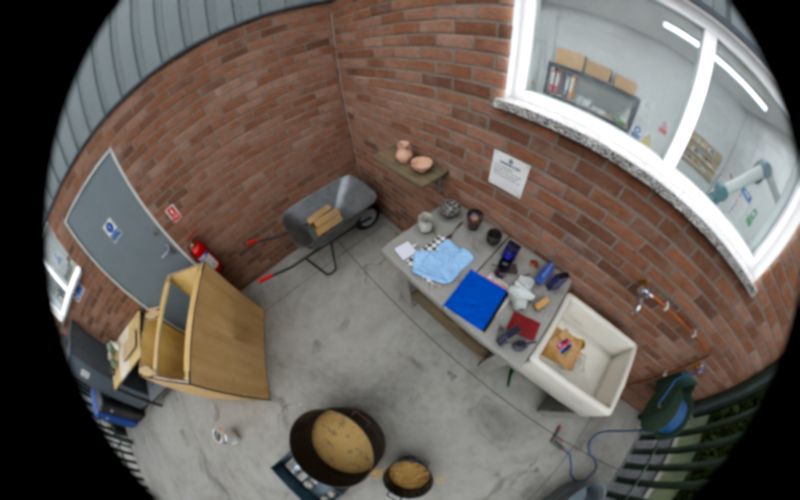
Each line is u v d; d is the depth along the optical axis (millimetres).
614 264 802
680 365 530
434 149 1341
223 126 1098
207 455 562
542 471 825
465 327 945
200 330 846
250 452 812
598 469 657
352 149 2171
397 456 1041
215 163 1185
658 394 596
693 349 449
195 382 593
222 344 1011
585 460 777
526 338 873
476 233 1290
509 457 977
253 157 1436
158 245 956
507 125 892
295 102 1454
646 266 656
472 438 1128
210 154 1117
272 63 1109
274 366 1439
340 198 2224
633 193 599
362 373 1489
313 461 814
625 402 1028
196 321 839
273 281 2016
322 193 2103
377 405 1321
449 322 1513
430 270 1124
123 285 616
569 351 960
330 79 1549
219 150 1165
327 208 2116
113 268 501
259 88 1158
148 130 571
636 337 811
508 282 1075
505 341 797
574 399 692
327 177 2137
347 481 711
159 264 997
